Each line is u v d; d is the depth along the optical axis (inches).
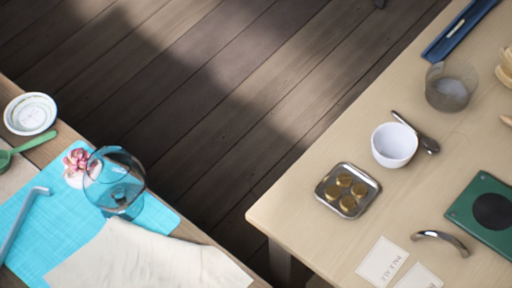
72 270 53.78
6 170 58.04
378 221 60.02
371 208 60.63
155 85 103.94
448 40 69.25
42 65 105.99
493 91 66.49
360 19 109.68
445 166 62.58
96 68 105.60
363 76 104.32
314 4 111.31
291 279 67.52
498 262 58.09
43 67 105.80
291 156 97.70
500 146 63.52
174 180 96.07
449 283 57.25
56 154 58.98
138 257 54.08
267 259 90.26
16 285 53.39
